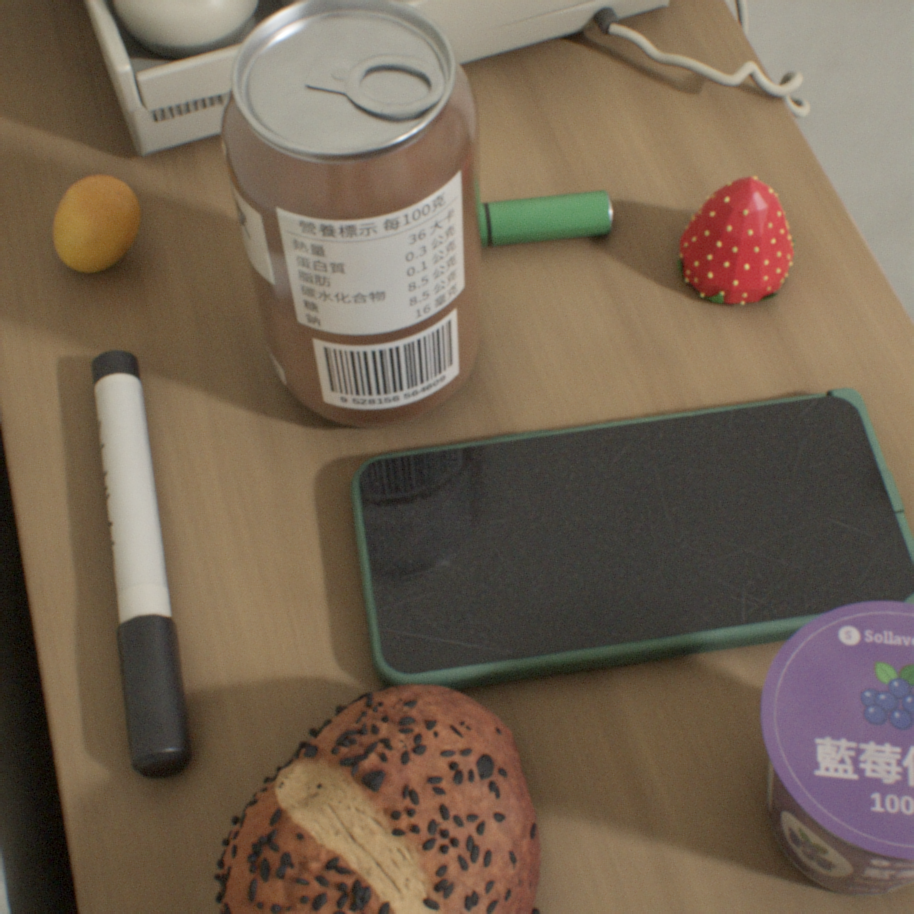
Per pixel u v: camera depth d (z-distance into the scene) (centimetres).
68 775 39.3
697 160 50.2
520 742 39.4
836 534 41.2
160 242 49.0
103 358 44.8
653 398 45.1
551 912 37.0
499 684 40.3
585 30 53.7
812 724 33.2
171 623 40.4
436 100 35.3
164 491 43.9
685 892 37.2
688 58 51.1
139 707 38.7
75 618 41.8
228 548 42.8
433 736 35.3
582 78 52.4
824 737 33.0
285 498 43.6
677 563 40.9
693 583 40.6
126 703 39.2
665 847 37.8
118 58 47.1
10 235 49.3
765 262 45.4
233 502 43.6
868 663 34.0
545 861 37.7
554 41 53.4
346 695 40.3
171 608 41.8
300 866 33.4
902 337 46.0
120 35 50.0
